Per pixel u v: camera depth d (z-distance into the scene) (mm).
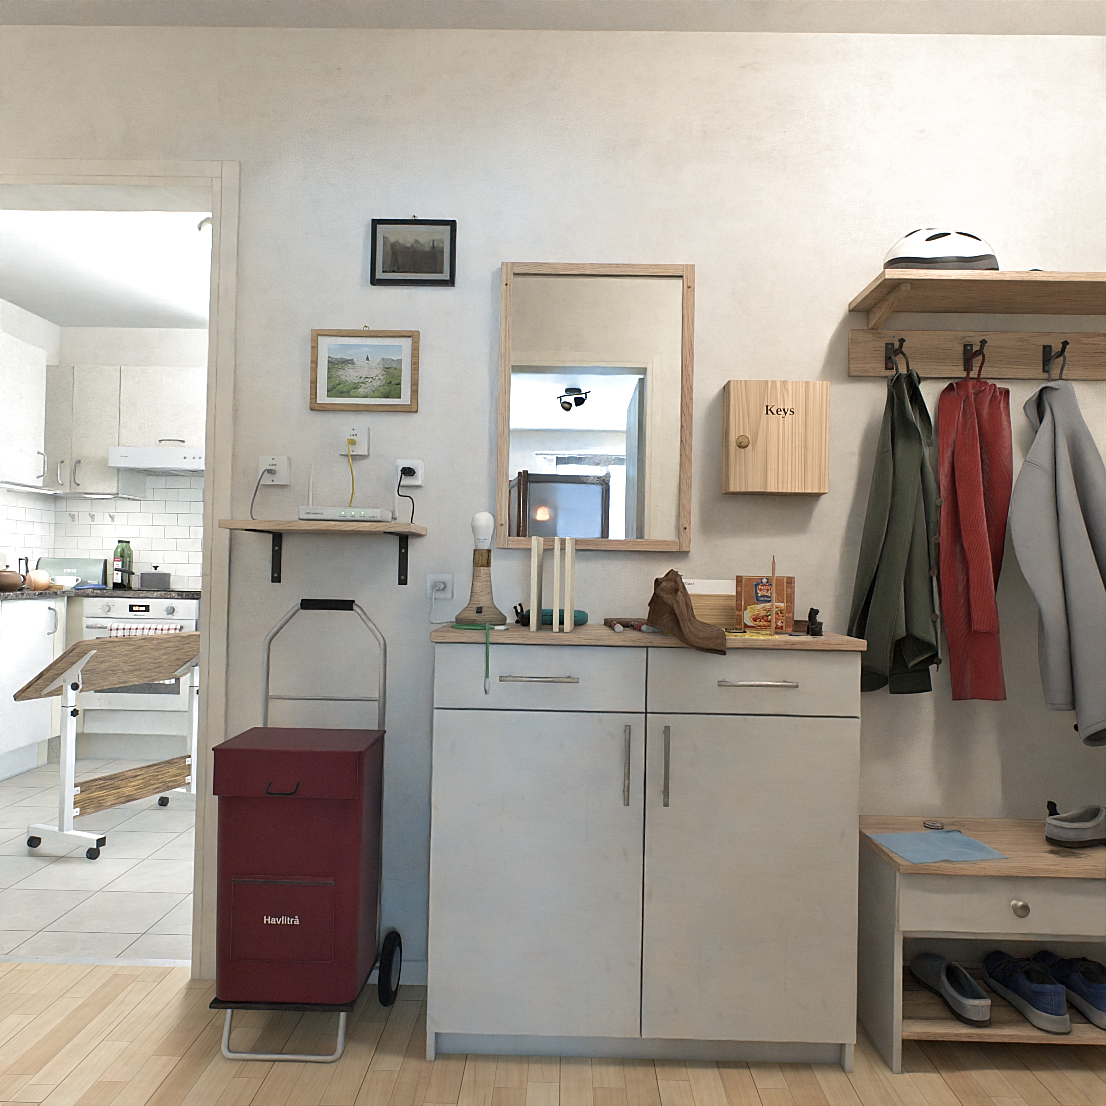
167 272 4089
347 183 2195
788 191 2178
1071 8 2072
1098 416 2156
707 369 2172
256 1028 1926
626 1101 1687
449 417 2179
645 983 1789
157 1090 1694
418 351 2169
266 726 2063
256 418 2187
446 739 1804
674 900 1791
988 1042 1927
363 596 2174
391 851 2160
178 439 4720
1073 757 2140
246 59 2205
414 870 2158
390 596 2173
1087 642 1850
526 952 1793
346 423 2183
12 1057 1796
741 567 2161
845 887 1787
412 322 2186
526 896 1796
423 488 2177
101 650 3057
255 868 1803
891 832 1987
